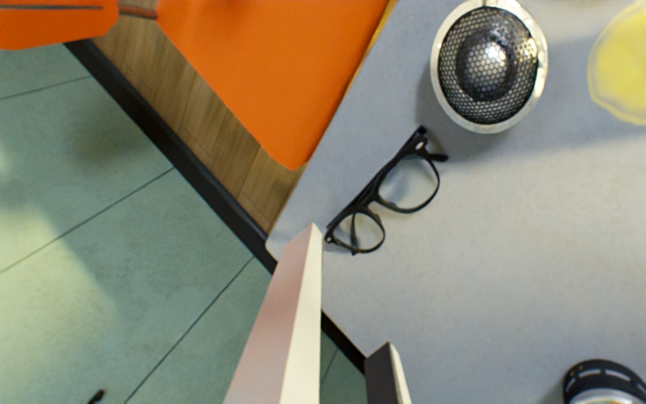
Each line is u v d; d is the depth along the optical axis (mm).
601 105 242
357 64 637
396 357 137
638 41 224
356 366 1385
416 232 327
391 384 124
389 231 338
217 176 1504
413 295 349
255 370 72
